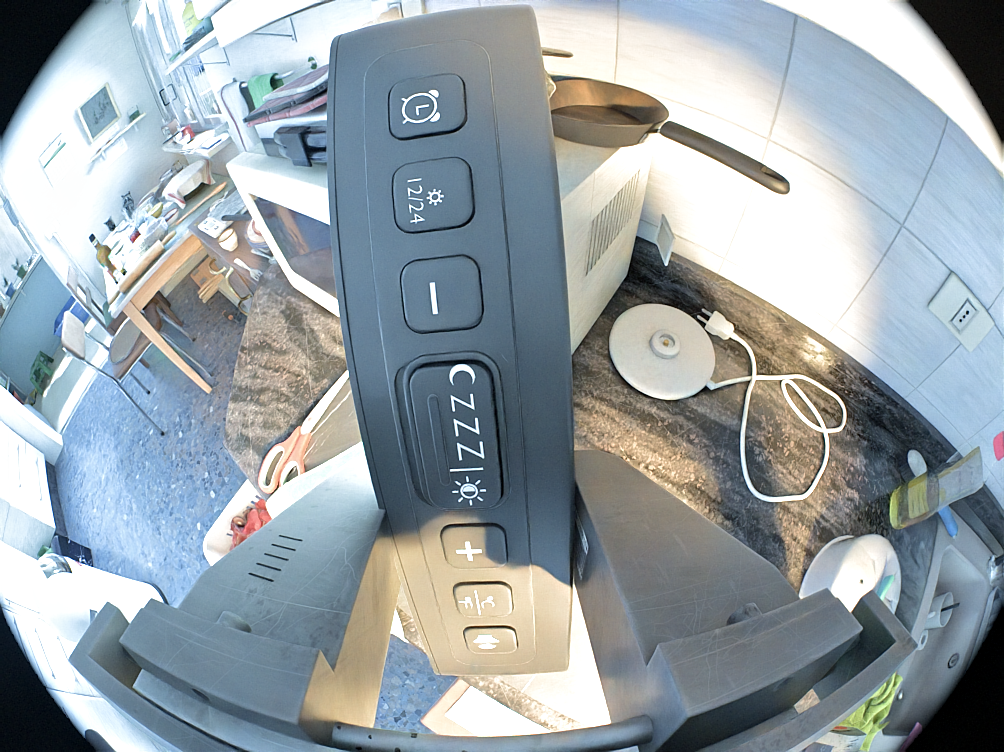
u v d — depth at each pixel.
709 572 0.060
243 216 0.911
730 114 0.323
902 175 0.206
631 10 0.283
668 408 0.483
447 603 0.088
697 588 0.056
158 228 1.069
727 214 0.432
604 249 0.418
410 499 0.081
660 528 0.074
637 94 0.333
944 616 0.240
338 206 0.065
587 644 0.343
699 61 0.293
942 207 0.178
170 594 1.093
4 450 0.770
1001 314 0.147
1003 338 0.154
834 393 0.460
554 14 0.335
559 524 0.082
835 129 0.241
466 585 0.085
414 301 0.068
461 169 0.062
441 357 0.071
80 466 1.421
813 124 0.258
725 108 0.322
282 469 0.458
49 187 0.825
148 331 1.192
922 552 0.293
